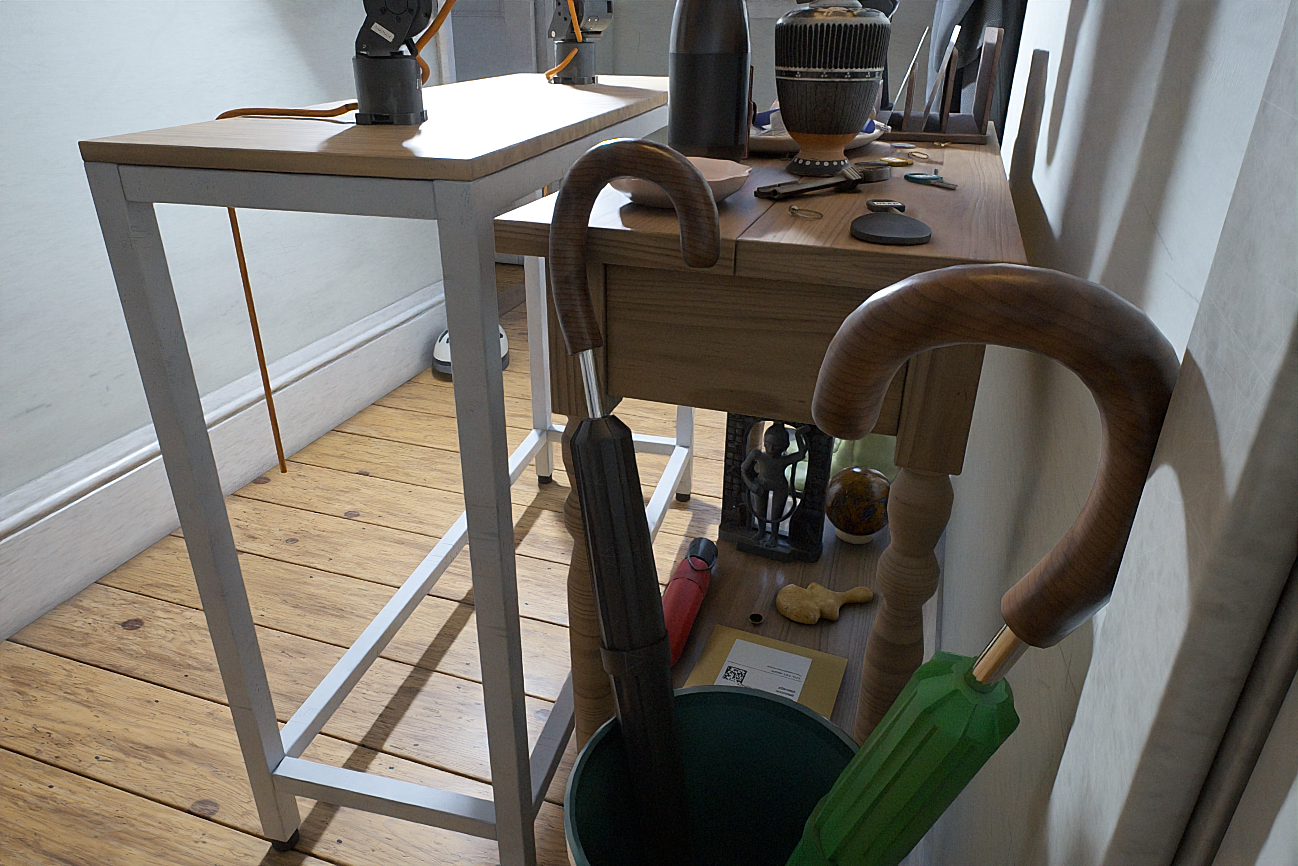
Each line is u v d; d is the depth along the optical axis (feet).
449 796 3.152
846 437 0.983
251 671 3.060
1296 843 0.551
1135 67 1.407
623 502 1.841
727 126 2.410
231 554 2.886
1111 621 0.836
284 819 3.365
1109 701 0.801
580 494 1.872
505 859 3.109
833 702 3.239
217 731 4.014
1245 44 0.874
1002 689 1.125
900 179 2.412
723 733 2.133
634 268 1.959
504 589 2.568
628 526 1.851
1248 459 0.573
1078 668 1.162
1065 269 1.805
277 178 2.168
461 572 5.178
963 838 1.998
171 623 4.725
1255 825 0.609
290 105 6.096
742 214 1.966
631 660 1.876
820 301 1.849
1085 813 0.822
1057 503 1.492
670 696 1.947
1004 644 1.050
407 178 2.112
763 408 1.998
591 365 1.844
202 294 5.603
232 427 5.916
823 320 1.865
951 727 1.110
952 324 0.830
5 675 4.344
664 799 1.946
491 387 2.297
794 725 2.068
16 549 4.576
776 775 2.139
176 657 4.475
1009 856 1.430
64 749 3.910
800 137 2.422
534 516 5.762
